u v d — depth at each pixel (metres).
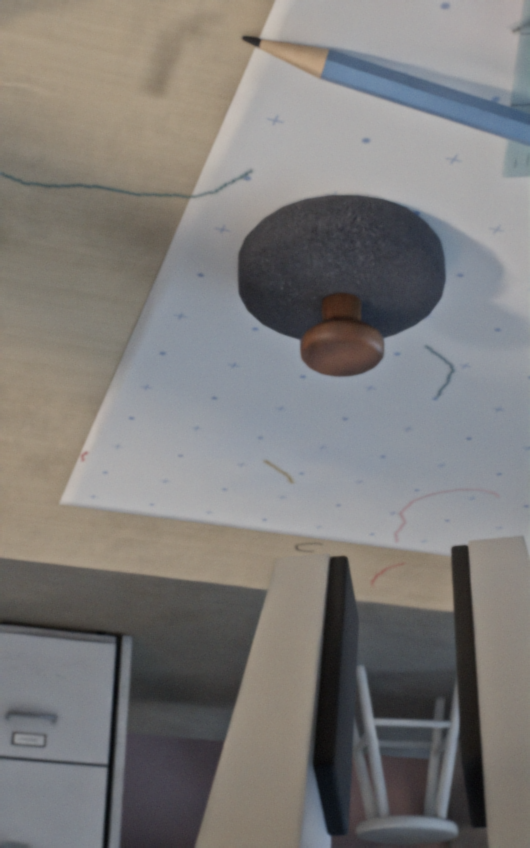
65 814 3.291
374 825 3.684
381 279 0.374
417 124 0.342
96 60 0.322
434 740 4.026
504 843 0.104
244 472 0.533
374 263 0.367
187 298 0.418
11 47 0.319
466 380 0.463
